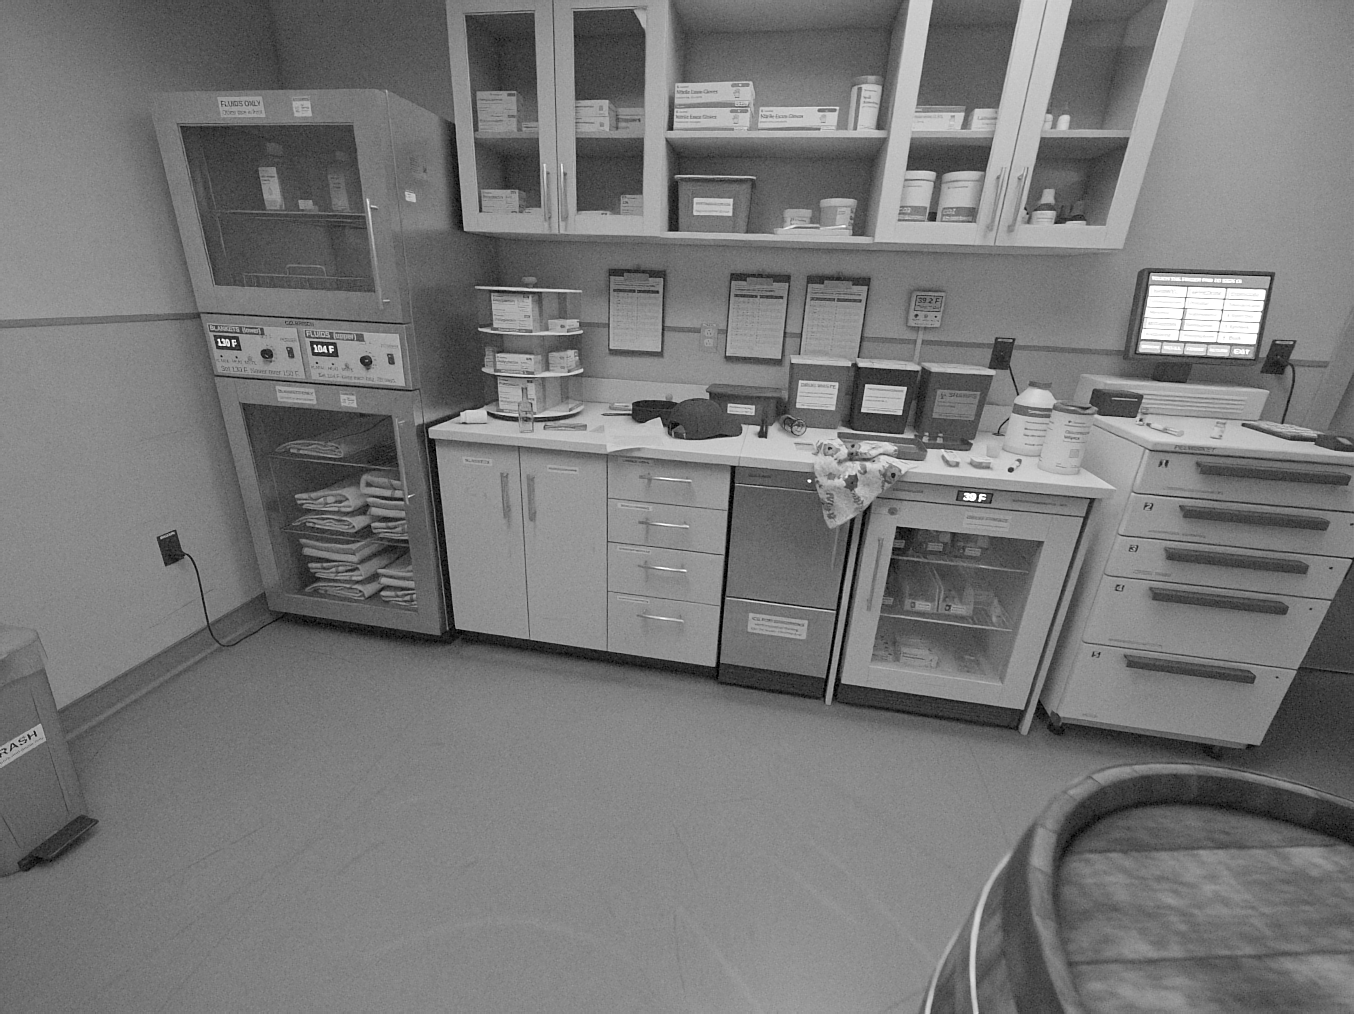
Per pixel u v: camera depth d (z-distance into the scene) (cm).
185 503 209.9
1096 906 51.9
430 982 122.0
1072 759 188.5
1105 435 180.4
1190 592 168.8
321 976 122.3
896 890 144.8
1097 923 50.5
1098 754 191.0
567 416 217.7
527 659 227.0
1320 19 170.4
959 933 64.9
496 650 231.7
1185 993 45.6
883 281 215.3
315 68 227.1
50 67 160.3
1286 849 58.2
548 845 152.7
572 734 190.4
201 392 211.4
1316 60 173.5
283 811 159.2
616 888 142.5
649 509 193.5
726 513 188.9
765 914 138.0
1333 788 181.3
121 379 185.4
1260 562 160.3
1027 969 46.0
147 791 163.5
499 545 209.5
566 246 232.2
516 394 206.4
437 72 219.4
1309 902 53.1
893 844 156.9
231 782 167.5
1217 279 183.3
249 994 118.8
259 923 131.7
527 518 203.5
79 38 166.0
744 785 173.5
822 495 175.9
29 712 137.8
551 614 215.6
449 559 215.8
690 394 240.0
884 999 122.3
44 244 163.0
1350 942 49.8
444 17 212.7
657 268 228.6
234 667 215.7
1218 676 173.3
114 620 190.6
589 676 218.7
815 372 209.6
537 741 186.9
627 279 229.6
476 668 220.6
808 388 212.1
